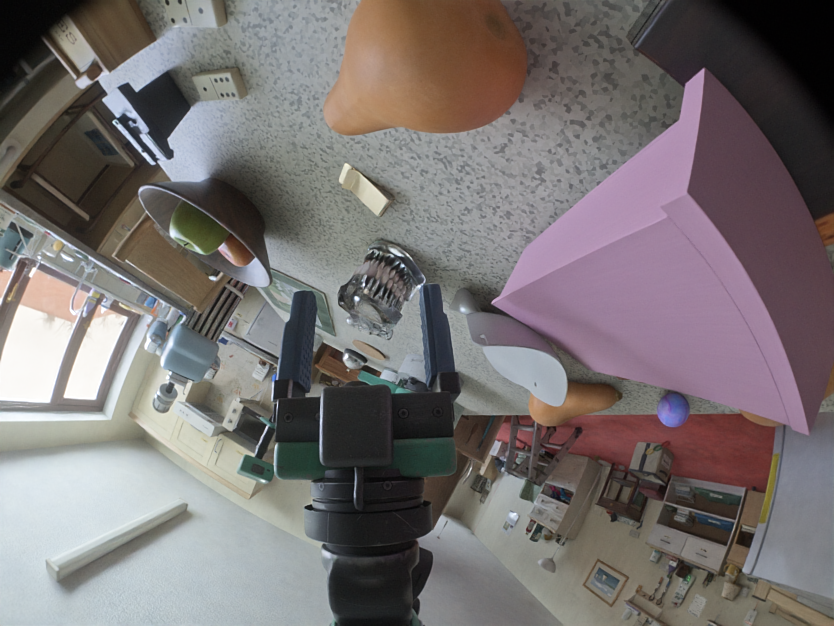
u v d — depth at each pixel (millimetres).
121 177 642
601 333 104
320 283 402
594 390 260
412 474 102
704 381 66
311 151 142
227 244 254
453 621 2051
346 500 91
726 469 1220
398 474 100
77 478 1019
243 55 60
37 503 618
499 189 125
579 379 290
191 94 84
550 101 60
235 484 1995
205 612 981
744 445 885
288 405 107
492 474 6368
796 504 183
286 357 121
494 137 92
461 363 463
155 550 1118
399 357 627
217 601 1108
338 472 97
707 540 1340
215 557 1443
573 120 64
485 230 164
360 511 90
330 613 1550
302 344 124
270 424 628
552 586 3134
